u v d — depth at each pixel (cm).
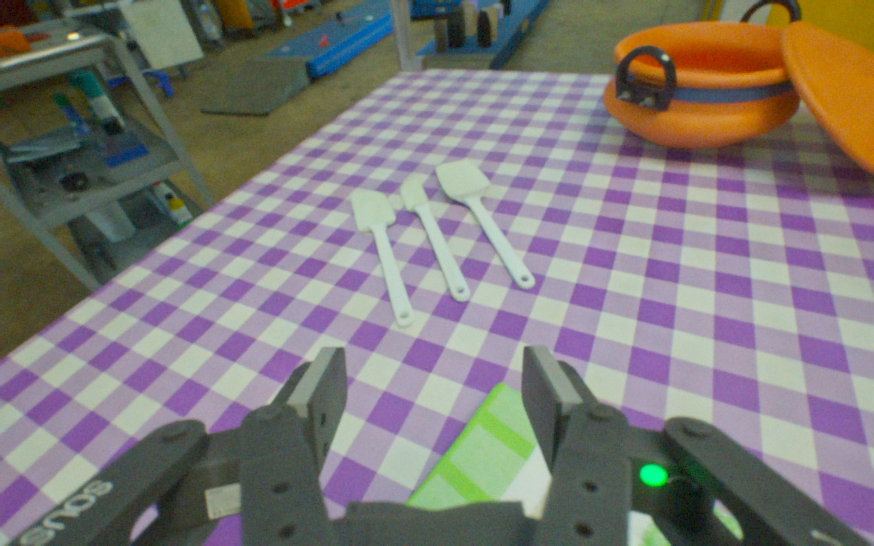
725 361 32.7
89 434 34.6
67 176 125.7
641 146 58.0
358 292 43.3
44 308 170.2
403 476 29.2
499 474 27.1
